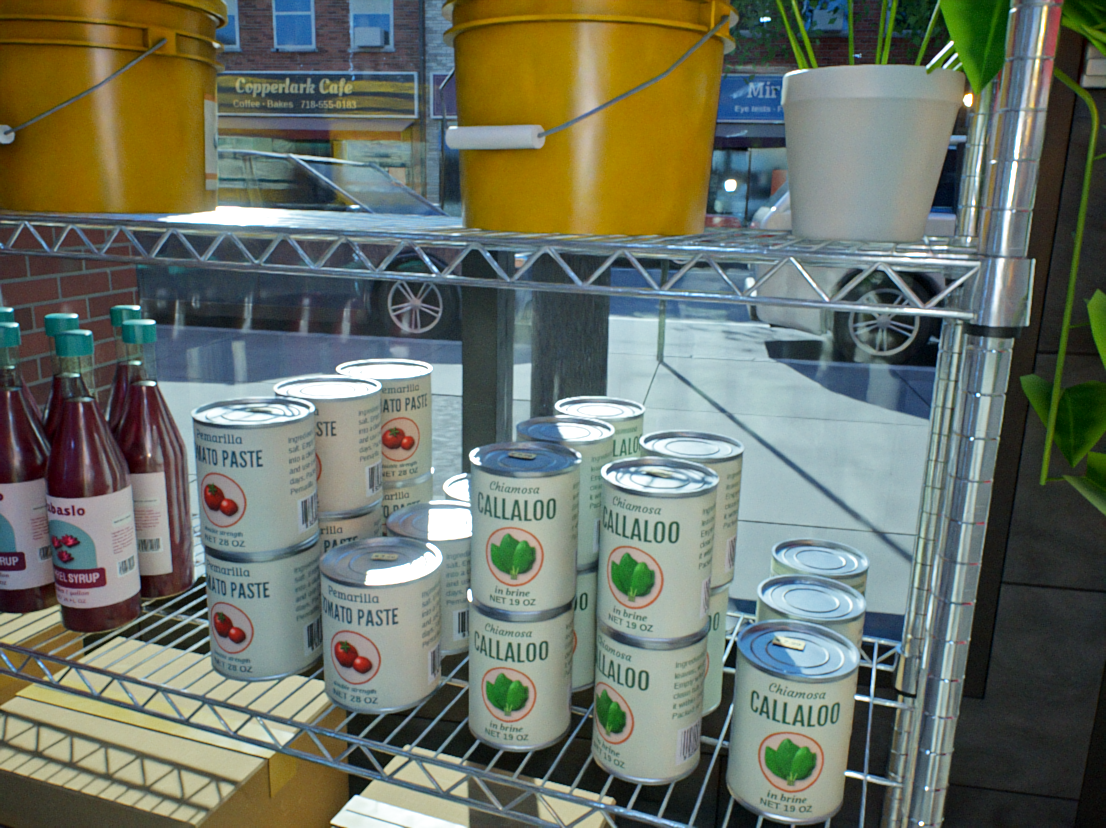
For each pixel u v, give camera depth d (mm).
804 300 530
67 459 842
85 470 845
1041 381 751
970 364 512
